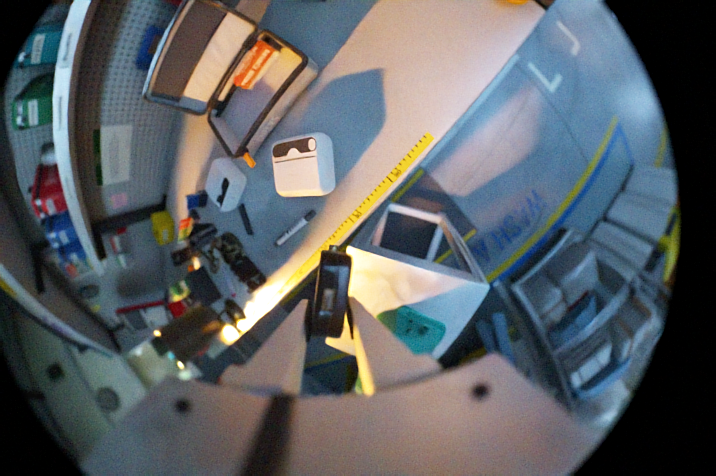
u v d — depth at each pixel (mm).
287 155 300
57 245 166
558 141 547
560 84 397
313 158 283
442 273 389
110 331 722
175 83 242
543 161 646
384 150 282
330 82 281
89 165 286
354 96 274
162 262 1080
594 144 361
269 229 430
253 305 562
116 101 261
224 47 240
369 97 265
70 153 152
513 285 800
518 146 714
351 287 500
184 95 279
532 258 805
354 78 263
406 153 269
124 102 287
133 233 643
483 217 929
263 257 466
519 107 633
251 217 445
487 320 1038
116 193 451
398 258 443
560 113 477
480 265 998
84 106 172
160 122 455
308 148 282
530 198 749
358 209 328
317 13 238
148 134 443
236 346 2195
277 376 55
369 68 248
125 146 385
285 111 313
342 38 244
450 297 389
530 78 518
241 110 358
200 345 590
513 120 682
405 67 225
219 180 392
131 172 470
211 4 148
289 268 437
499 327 697
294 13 253
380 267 449
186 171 540
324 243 376
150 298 1090
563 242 567
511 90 622
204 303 597
